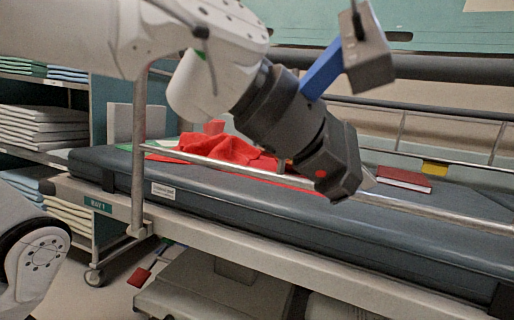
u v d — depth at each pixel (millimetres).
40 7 142
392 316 411
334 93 1147
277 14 1139
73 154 674
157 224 561
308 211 477
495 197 792
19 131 1213
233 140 861
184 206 567
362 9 225
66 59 166
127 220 594
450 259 397
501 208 665
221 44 192
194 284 788
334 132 290
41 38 150
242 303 738
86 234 1147
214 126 1061
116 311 1022
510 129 950
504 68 280
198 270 855
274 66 251
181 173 595
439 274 405
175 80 254
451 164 960
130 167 612
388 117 1084
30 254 500
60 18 148
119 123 863
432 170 988
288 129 245
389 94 1070
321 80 231
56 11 146
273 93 231
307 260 464
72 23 152
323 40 1088
